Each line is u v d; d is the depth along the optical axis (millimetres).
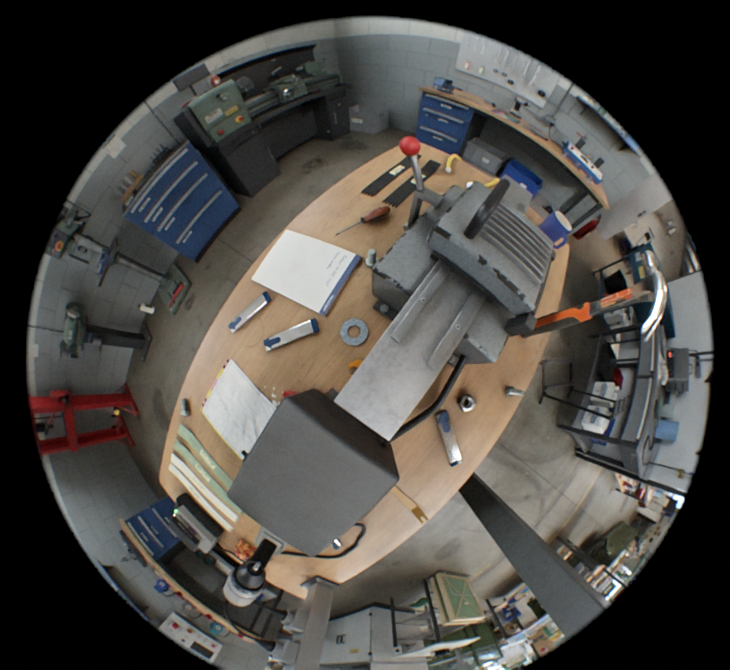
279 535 213
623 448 448
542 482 1130
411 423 317
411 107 982
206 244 1249
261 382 358
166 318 1273
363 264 368
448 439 336
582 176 413
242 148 773
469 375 352
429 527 1137
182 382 1232
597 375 994
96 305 564
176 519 247
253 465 221
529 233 181
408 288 259
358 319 358
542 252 179
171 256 1259
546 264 186
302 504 217
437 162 369
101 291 575
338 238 373
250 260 1285
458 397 350
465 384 352
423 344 242
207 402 354
